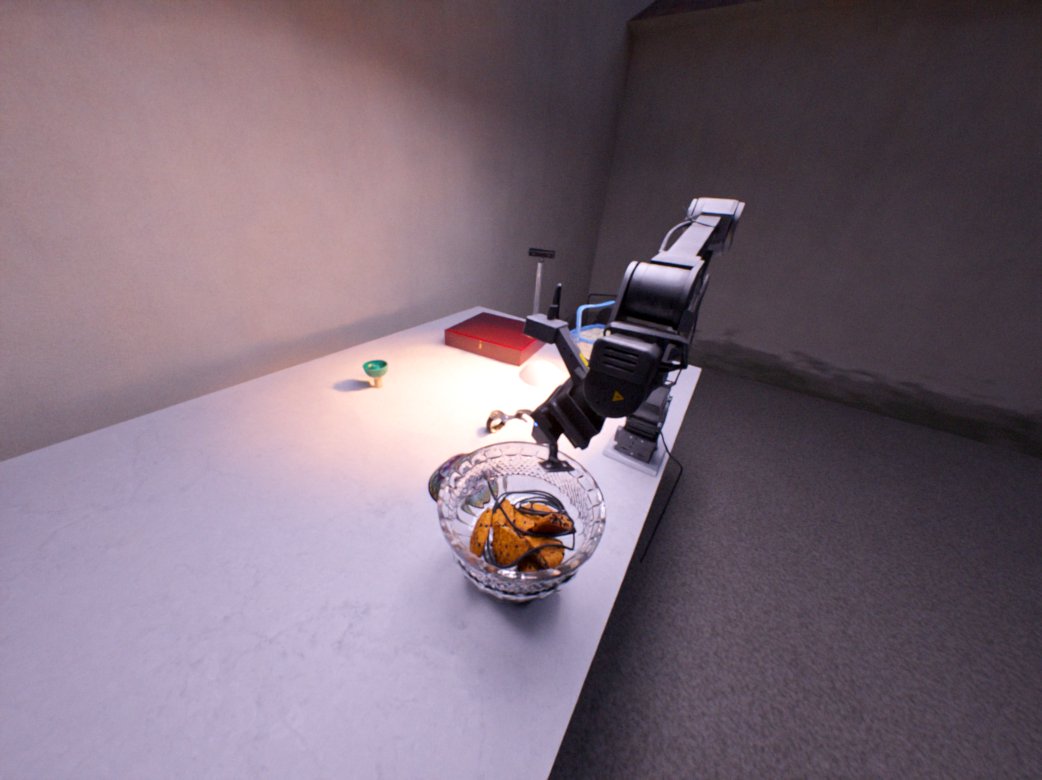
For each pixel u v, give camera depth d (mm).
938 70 2087
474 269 2012
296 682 430
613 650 1239
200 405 922
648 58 2798
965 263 2336
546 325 383
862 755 1039
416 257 1614
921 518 1909
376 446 829
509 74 1739
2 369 739
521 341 1302
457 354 1327
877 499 2017
